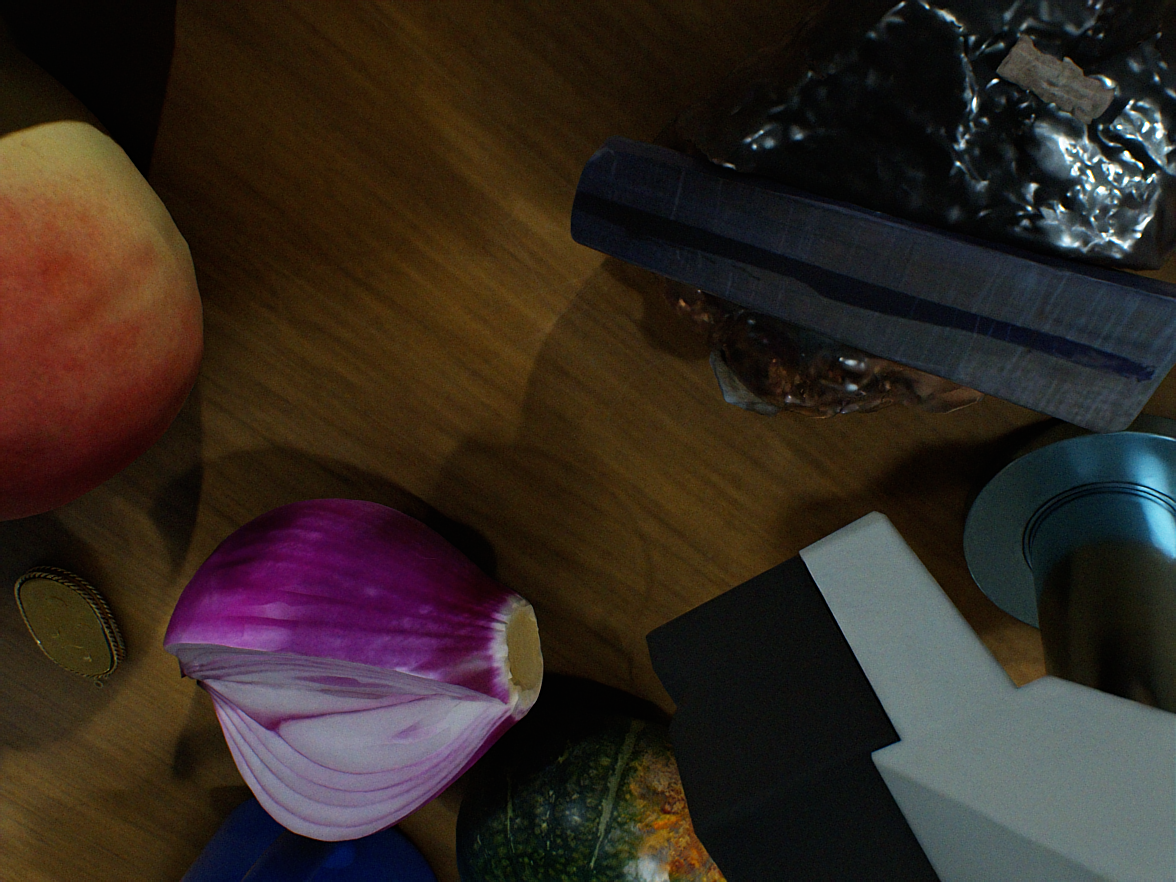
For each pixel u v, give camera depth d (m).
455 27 0.175
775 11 0.161
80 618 0.287
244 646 0.188
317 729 0.220
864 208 0.137
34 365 0.162
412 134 0.187
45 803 0.358
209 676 0.229
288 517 0.206
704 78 0.169
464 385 0.216
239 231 0.208
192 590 0.202
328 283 0.210
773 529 0.217
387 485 0.238
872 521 0.054
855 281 0.140
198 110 0.196
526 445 0.221
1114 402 0.141
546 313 0.201
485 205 0.191
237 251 0.211
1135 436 0.178
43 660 0.311
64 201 0.164
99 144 0.178
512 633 0.204
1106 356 0.138
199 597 0.198
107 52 0.194
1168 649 0.151
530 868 0.227
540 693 0.266
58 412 0.167
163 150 0.202
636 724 0.243
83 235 0.166
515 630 0.206
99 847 0.366
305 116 0.191
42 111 0.169
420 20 0.176
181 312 0.187
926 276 0.138
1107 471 0.183
